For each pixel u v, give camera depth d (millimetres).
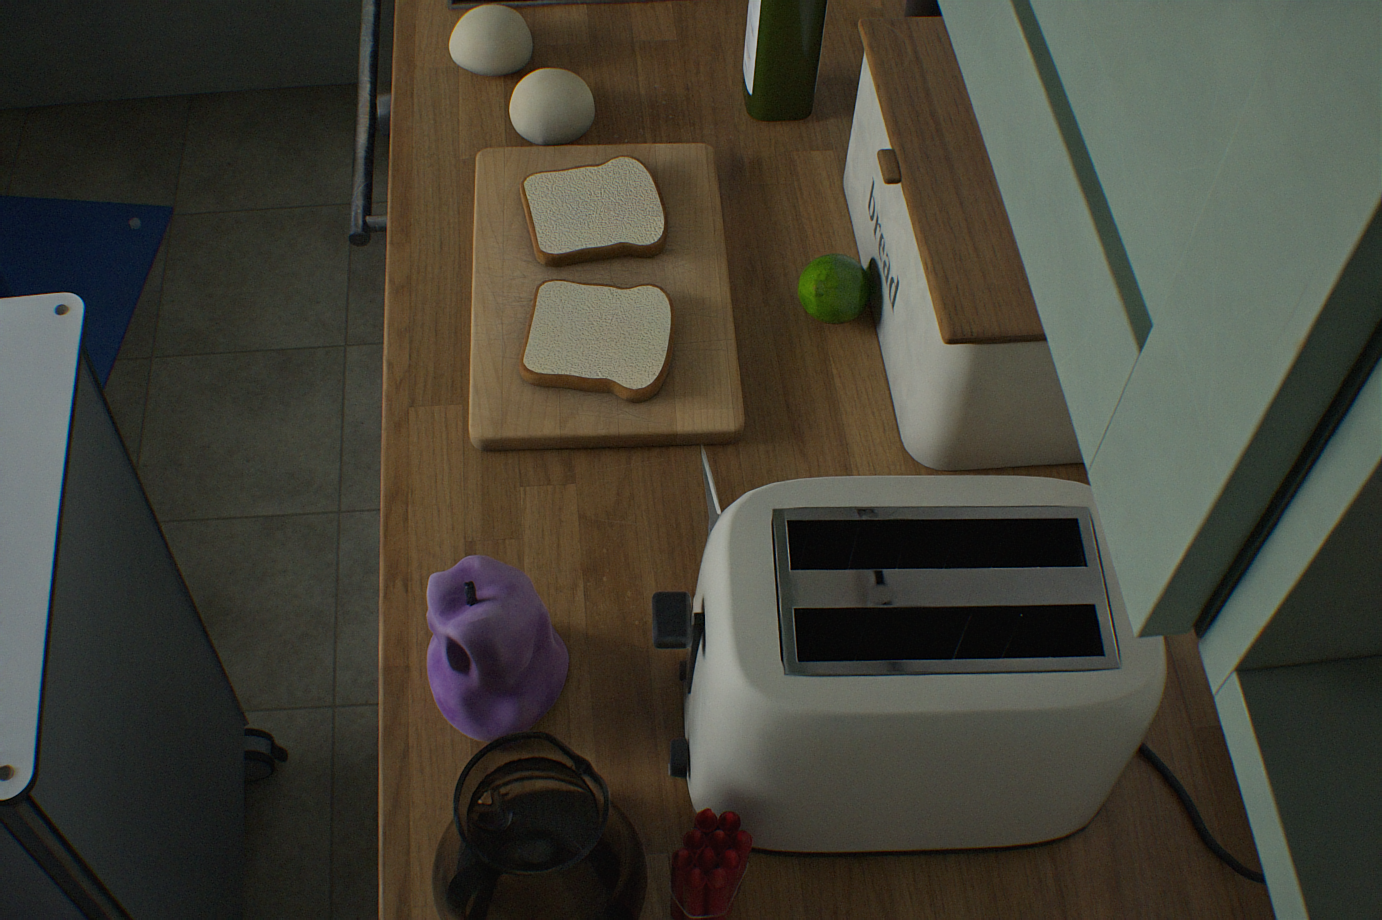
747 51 1279
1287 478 382
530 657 926
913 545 872
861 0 1416
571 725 979
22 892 1148
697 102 1325
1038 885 922
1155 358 417
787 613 813
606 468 1096
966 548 876
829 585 823
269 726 1952
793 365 1156
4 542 1086
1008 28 525
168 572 1526
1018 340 977
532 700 955
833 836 895
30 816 1021
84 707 1181
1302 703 413
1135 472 436
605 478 1091
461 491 1082
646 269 1184
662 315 1141
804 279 1143
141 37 2536
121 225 2445
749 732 803
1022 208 526
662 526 1069
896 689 788
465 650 911
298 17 2541
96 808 1182
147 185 2516
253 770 1873
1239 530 397
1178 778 965
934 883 922
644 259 1190
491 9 1324
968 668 795
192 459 2193
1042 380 1017
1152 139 426
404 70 1341
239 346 2318
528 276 1177
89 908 1172
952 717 783
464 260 1209
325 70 2643
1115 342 447
